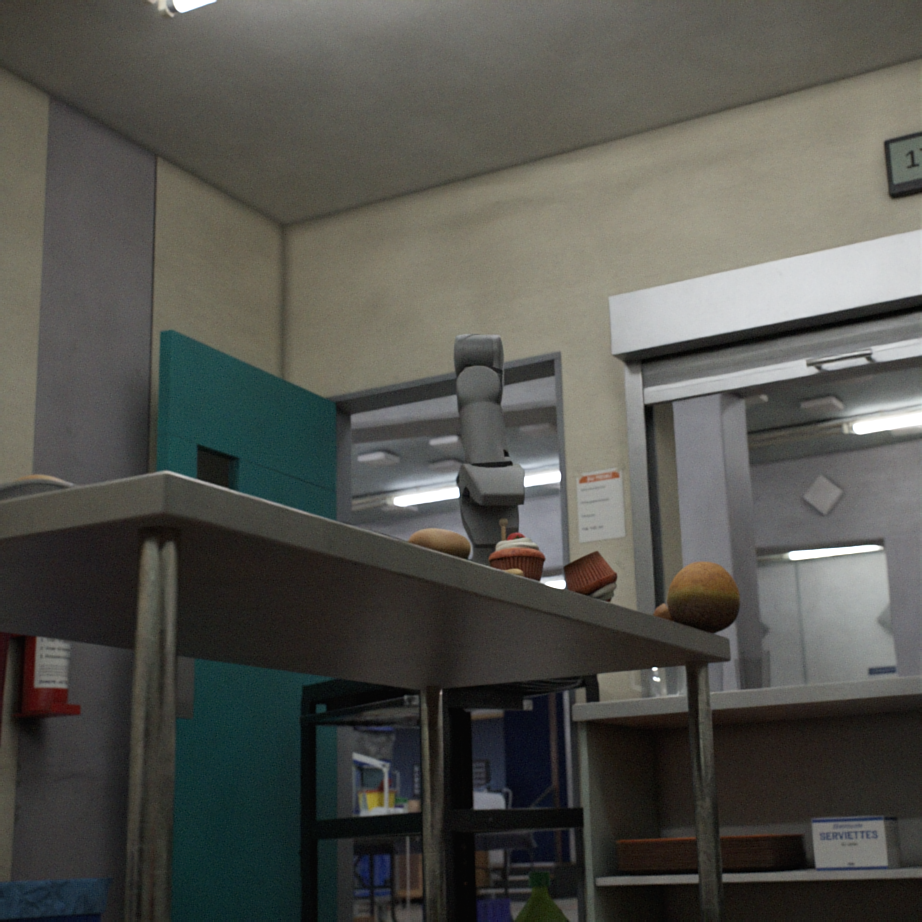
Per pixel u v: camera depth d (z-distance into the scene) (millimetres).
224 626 1925
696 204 4544
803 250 4352
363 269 5075
